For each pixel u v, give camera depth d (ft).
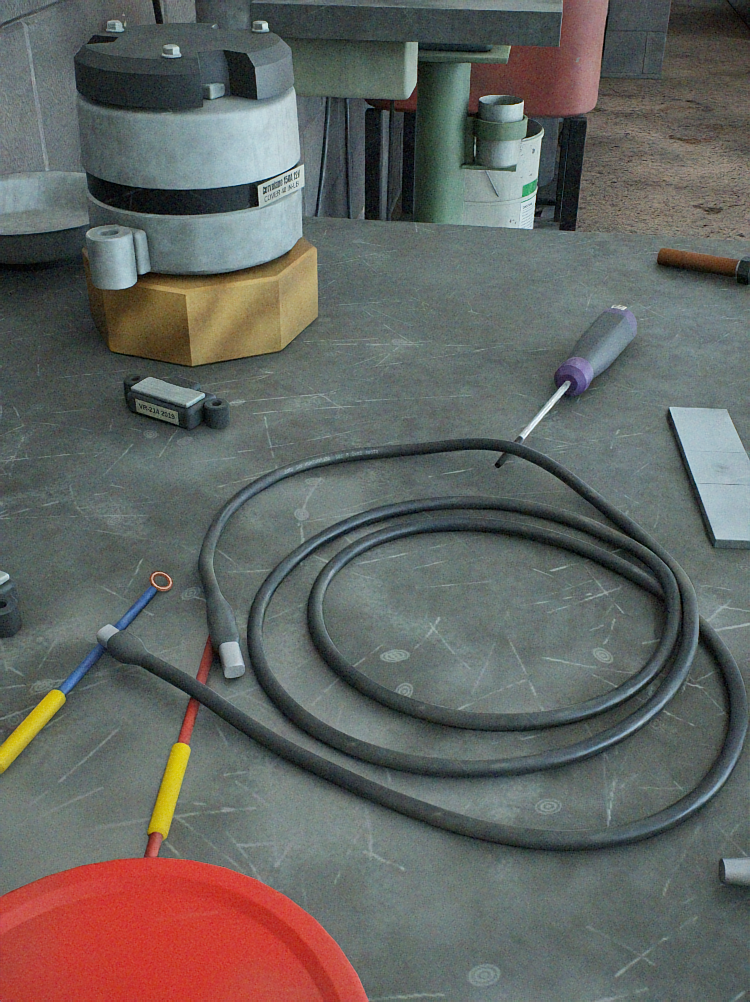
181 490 1.793
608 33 17.813
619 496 1.784
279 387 2.107
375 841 1.192
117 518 1.722
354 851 1.181
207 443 1.923
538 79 7.409
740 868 1.122
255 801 1.239
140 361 2.201
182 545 1.661
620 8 17.587
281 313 2.198
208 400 1.967
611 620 1.515
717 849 1.185
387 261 2.682
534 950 1.080
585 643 1.473
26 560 1.626
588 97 7.533
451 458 1.884
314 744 1.314
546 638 1.482
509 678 1.414
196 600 1.548
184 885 0.836
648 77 18.071
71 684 1.380
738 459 1.854
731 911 1.119
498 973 1.059
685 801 1.214
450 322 2.373
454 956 1.074
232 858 1.172
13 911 0.813
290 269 2.199
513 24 3.276
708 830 1.207
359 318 2.388
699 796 1.221
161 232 2.058
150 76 1.917
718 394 2.092
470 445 1.839
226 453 1.894
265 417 2.005
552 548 1.660
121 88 1.942
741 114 16.113
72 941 0.798
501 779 1.268
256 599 1.517
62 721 1.344
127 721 1.345
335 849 1.183
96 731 1.330
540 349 2.259
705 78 18.180
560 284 2.561
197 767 1.282
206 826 1.208
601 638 1.482
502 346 2.270
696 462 1.845
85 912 0.819
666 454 1.899
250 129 2.006
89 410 2.024
